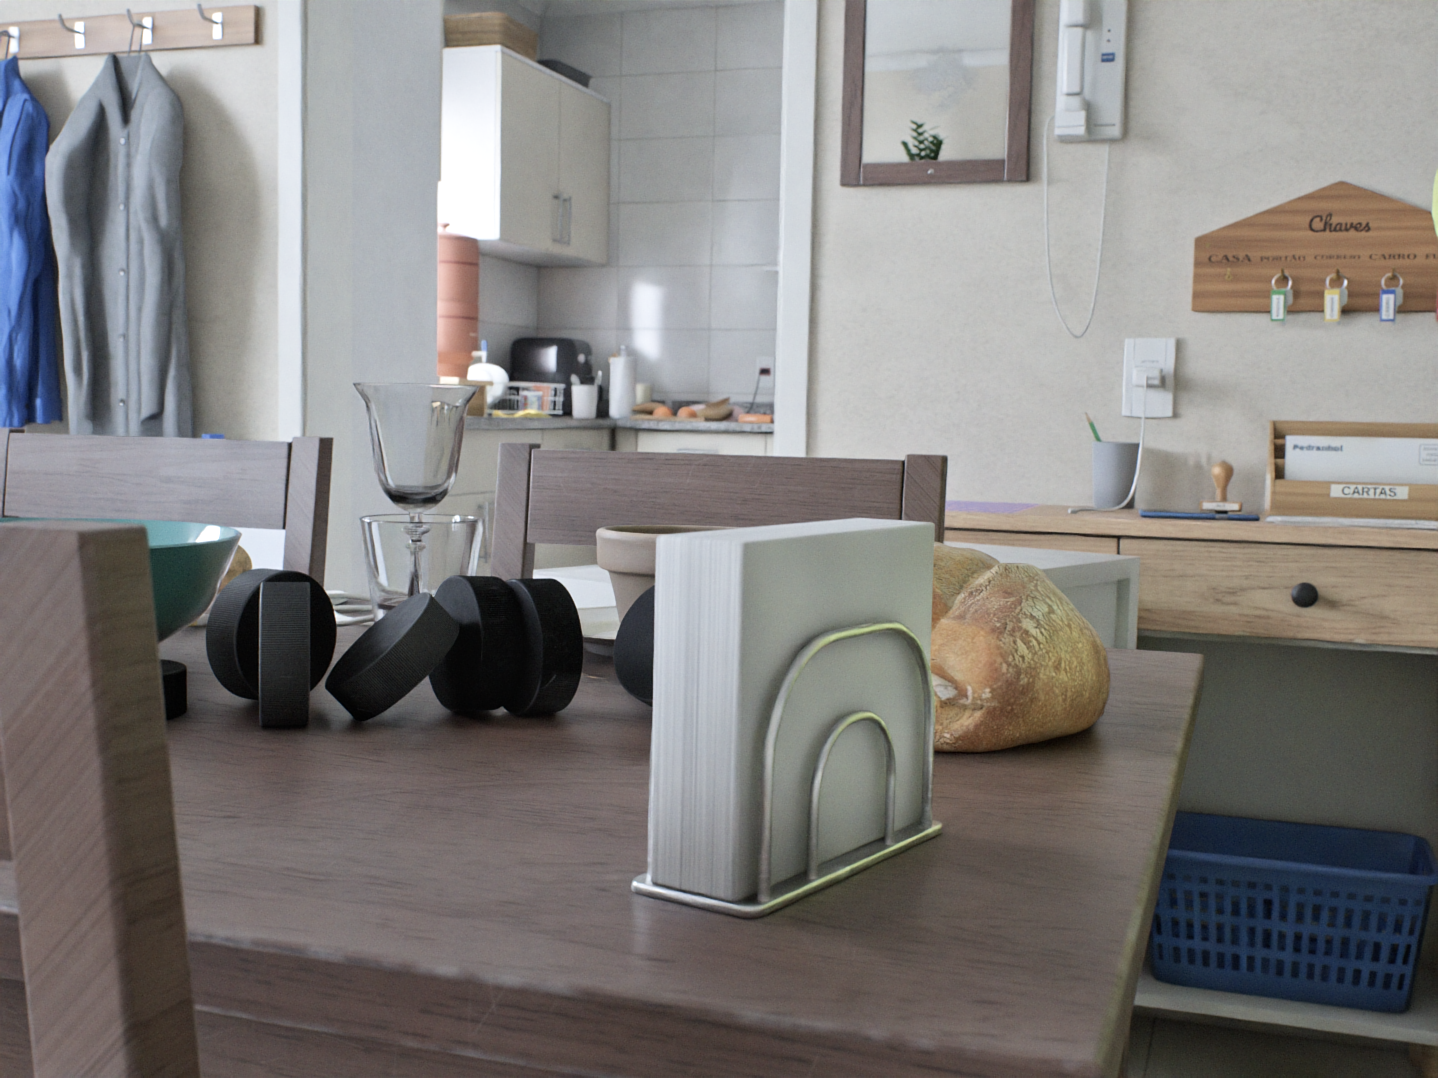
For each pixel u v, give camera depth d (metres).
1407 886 2.143
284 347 2.955
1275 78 2.376
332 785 0.724
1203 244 2.412
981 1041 0.442
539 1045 0.482
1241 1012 2.197
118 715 0.394
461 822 0.664
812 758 0.587
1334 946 2.189
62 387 3.140
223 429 3.025
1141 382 2.418
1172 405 2.449
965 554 0.882
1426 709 2.350
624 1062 0.473
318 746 0.806
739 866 0.549
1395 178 2.332
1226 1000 2.218
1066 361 2.505
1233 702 2.438
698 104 6.365
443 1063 0.560
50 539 0.383
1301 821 2.418
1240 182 2.402
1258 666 2.423
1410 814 2.367
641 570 0.938
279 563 2.389
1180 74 2.419
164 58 3.009
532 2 6.432
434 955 0.502
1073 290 2.493
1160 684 1.053
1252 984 2.236
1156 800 0.729
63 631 0.387
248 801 0.691
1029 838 0.658
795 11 2.595
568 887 0.577
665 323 6.476
